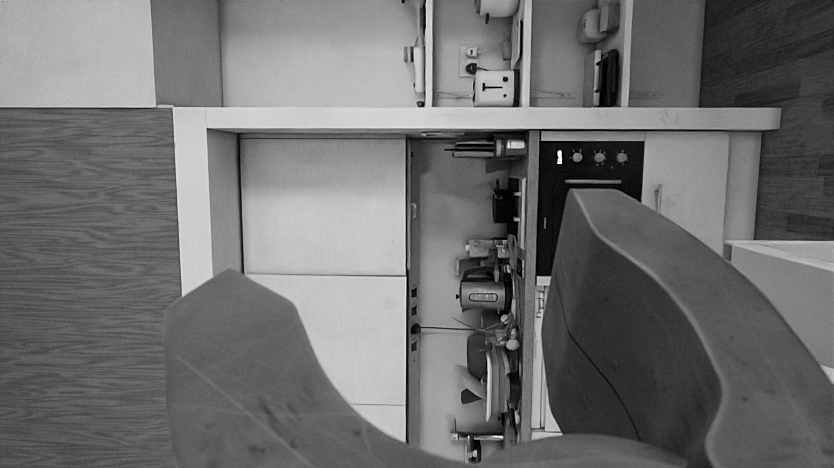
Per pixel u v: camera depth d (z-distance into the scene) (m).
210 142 2.058
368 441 0.076
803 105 1.830
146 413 2.174
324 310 2.393
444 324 2.731
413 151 2.556
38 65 2.012
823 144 1.733
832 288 0.483
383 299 2.377
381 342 2.406
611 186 2.051
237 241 2.340
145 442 2.189
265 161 2.336
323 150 2.322
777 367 0.084
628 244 0.112
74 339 2.146
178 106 2.061
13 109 2.045
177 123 2.022
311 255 2.379
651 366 0.108
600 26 2.320
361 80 2.608
